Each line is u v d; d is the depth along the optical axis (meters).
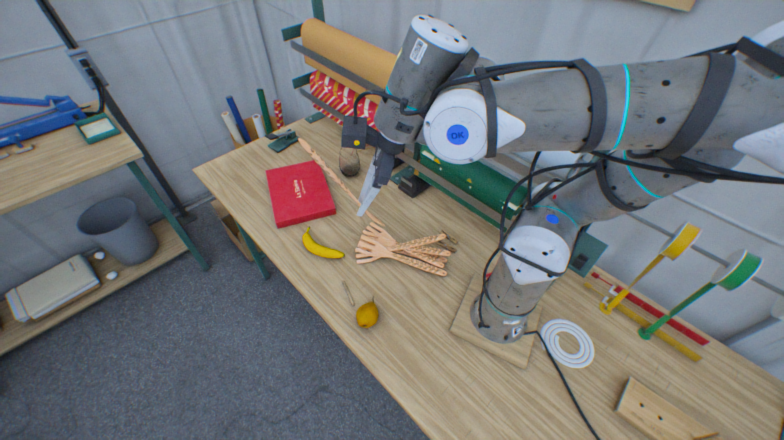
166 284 2.030
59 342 1.800
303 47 1.316
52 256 2.021
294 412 1.592
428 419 0.823
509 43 1.063
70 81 1.657
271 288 2.017
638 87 0.385
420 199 1.310
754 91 0.353
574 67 0.457
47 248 1.979
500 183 1.021
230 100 2.085
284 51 2.104
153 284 2.029
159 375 1.695
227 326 1.862
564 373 0.896
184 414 1.584
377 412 1.594
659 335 0.957
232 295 1.985
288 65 2.159
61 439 1.519
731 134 0.375
